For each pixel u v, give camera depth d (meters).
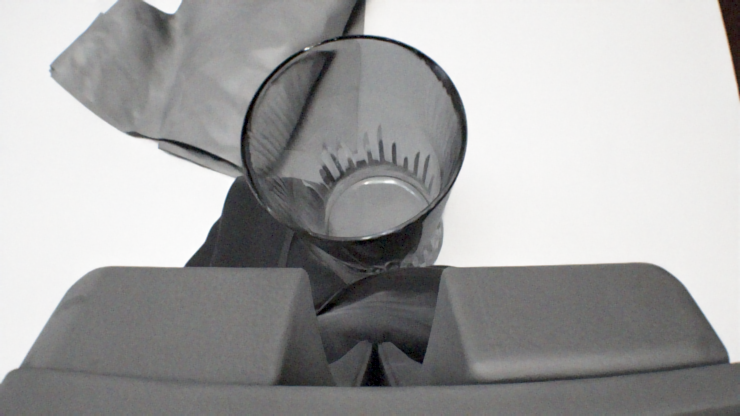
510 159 0.252
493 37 0.276
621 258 0.230
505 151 0.254
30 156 0.290
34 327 0.254
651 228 0.233
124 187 0.273
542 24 0.275
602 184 0.243
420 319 0.159
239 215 0.232
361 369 0.096
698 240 0.228
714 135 0.243
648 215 0.235
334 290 0.217
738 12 0.746
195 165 0.272
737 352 0.209
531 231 0.240
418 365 0.097
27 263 0.267
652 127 0.249
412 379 0.084
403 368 0.094
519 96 0.263
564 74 0.264
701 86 0.253
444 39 0.279
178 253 0.257
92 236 0.266
